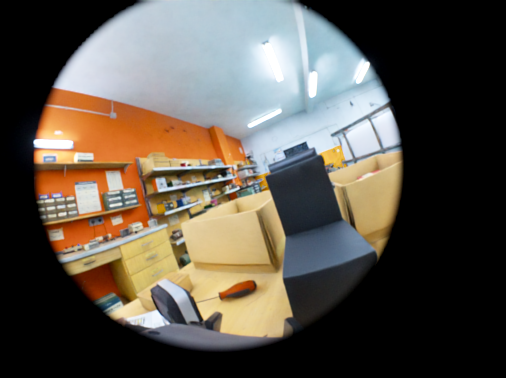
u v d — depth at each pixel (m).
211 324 0.082
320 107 4.958
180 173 2.787
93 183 1.591
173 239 1.929
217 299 0.252
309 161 0.192
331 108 4.759
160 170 2.138
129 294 1.152
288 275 0.115
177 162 2.446
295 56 2.393
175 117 3.404
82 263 0.838
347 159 0.930
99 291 1.156
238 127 5.255
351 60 2.633
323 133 4.975
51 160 1.128
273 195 0.213
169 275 0.333
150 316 0.184
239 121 4.773
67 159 1.392
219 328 0.097
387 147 0.593
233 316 0.193
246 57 2.224
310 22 1.424
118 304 1.004
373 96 3.846
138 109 2.580
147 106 2.681
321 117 4.978
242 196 3.949
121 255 1.136
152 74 2.007
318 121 5.045
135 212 1.939
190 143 3.573
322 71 3.019
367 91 3.941
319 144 4.989
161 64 1.891
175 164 2.397
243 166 4.891
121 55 1.491
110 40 1.228
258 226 0.298
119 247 1.152
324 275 0.101
